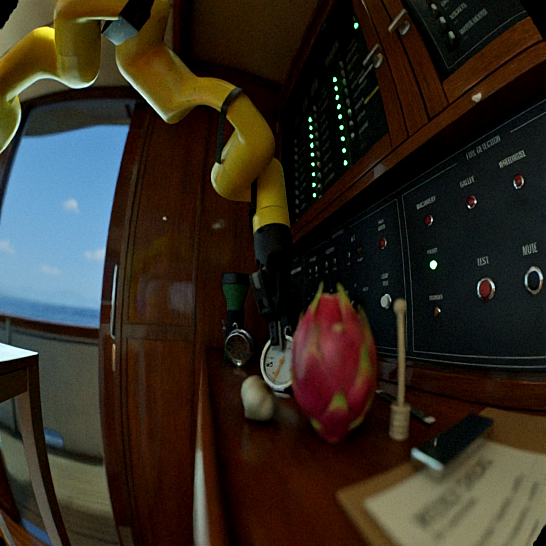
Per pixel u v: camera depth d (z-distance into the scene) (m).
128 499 0.569
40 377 1.064
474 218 0.207
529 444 0.067
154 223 0.733
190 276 0.763
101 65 0.588
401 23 0.227
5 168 0.464
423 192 0.289
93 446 1.170
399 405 0.169
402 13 0.212
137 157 0.725
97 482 0.940
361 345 0.158
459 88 0.173
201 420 0.168
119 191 0.752
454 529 0.055
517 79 0.088
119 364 0.634
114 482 0.612
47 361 1.110
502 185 0.163
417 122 0.248
